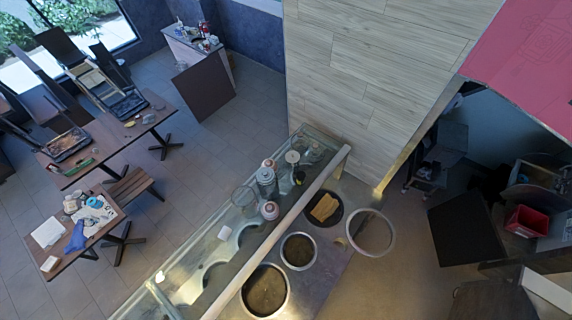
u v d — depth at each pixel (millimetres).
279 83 4331
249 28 4206
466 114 2716
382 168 1843
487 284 1894
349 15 1171
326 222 2000
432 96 1183
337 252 1808
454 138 2365
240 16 4141
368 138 1708
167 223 2894
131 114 2894
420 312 2271
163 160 3421
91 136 2759
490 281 1878
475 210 2182
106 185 3244
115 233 2851
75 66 3815
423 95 1210
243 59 4818
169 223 2893
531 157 2142
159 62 4890
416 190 2998
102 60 3449
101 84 4550
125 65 4462
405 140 1495
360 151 1875
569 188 1903
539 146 2457
